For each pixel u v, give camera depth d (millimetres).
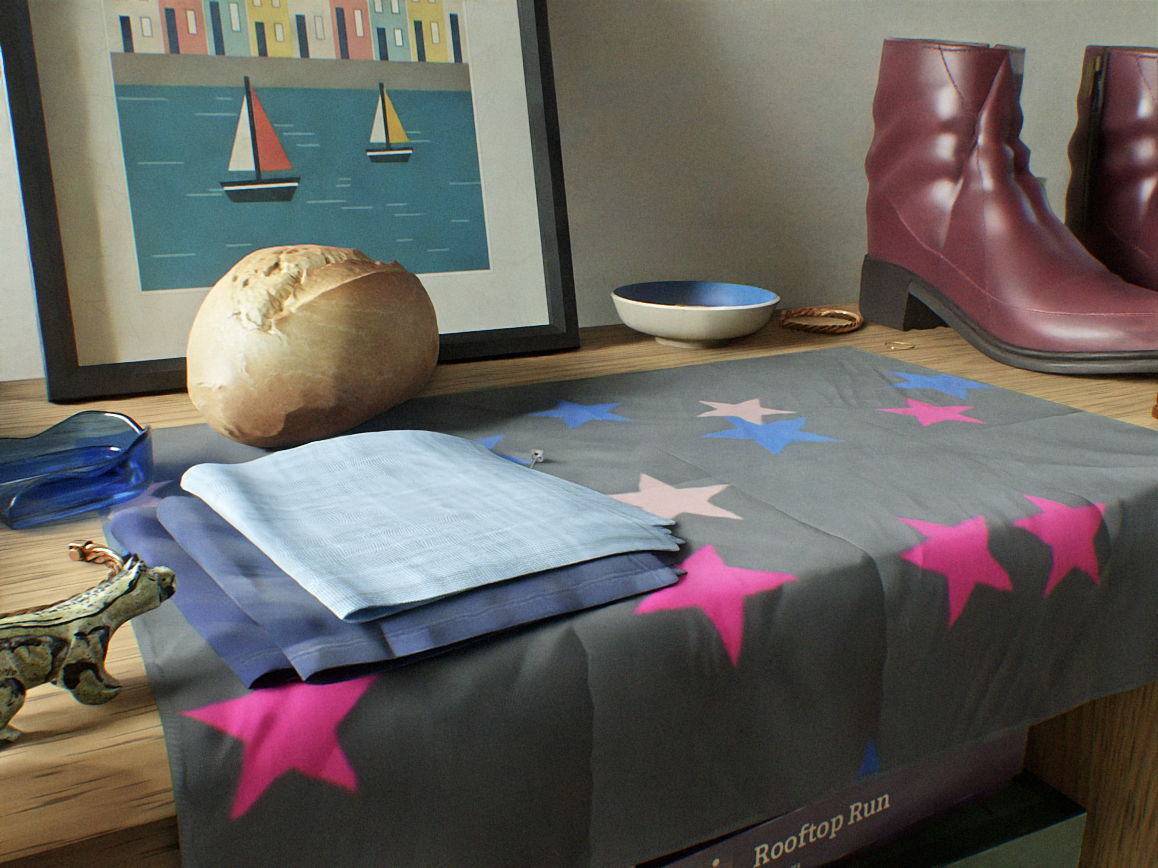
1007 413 546
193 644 304
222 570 324
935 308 718
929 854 531
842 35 833
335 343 463
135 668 293
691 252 819
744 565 359
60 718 268
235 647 290
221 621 306
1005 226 672
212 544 340
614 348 691
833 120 850
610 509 391
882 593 366
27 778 252
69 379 544
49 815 257
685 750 334
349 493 386
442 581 317
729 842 465
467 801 299
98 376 550
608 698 316
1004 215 674
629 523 373
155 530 363
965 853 532
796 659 349
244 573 324
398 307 492
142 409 541
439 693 293
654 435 502
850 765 374
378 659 285
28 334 620
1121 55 759
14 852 255
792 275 870
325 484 392
